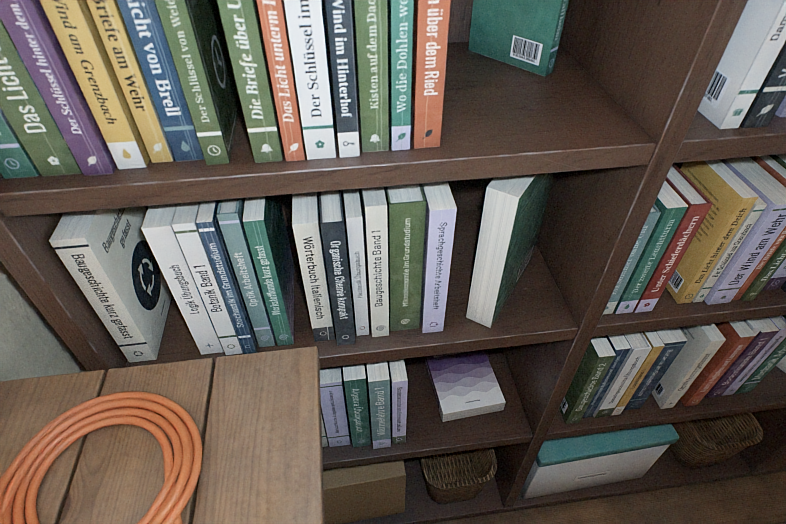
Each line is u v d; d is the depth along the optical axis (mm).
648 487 1219
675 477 1236
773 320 852
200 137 442
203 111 425
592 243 635
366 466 1037
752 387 976
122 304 580
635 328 715
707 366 892
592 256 638
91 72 395
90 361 595
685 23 434
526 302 730
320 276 593
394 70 423
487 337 685
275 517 447
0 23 360
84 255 522
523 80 588
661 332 821
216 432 505
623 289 679
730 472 1245
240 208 533
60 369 676
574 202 673
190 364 564
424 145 480
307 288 604
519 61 608
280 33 385
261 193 466
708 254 656
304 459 485
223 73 474
